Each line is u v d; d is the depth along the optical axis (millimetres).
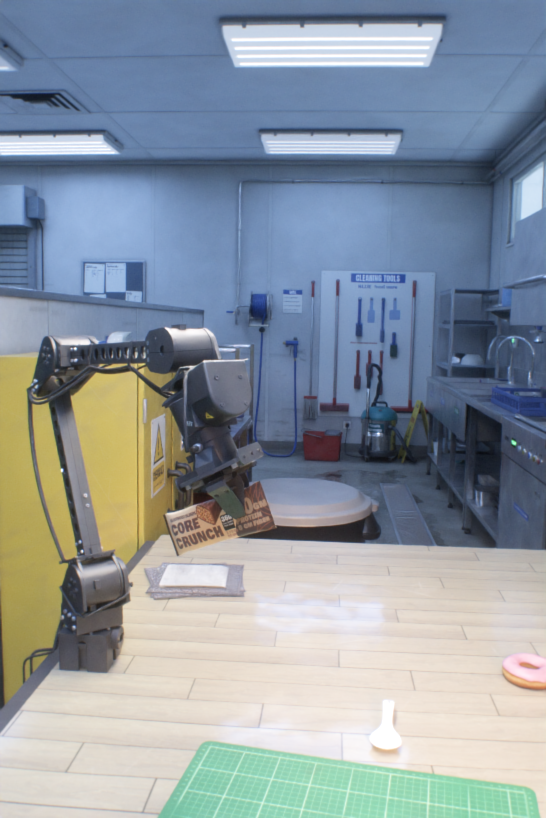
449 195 7300
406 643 1360
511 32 3997
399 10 3759
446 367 6770
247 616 1475
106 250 7622
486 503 4540
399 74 4740
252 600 1561
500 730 1065
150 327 4133
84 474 1271
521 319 3472
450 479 5432
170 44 4295
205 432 901
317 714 1104
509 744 1028
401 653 1318
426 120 5798
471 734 1054
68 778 932
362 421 7294
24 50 4407
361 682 1207
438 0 3626
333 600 1570
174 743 1019
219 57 4491
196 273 7578
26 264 7645
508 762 984
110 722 1069
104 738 1026
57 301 2699
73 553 2174
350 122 5912
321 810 877
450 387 5451
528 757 996
